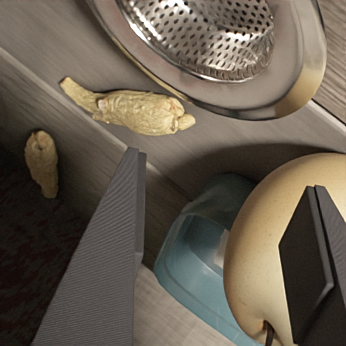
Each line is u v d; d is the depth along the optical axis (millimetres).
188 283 464
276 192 288
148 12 319
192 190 416
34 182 546
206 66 291
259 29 288
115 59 360
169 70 298
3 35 403
